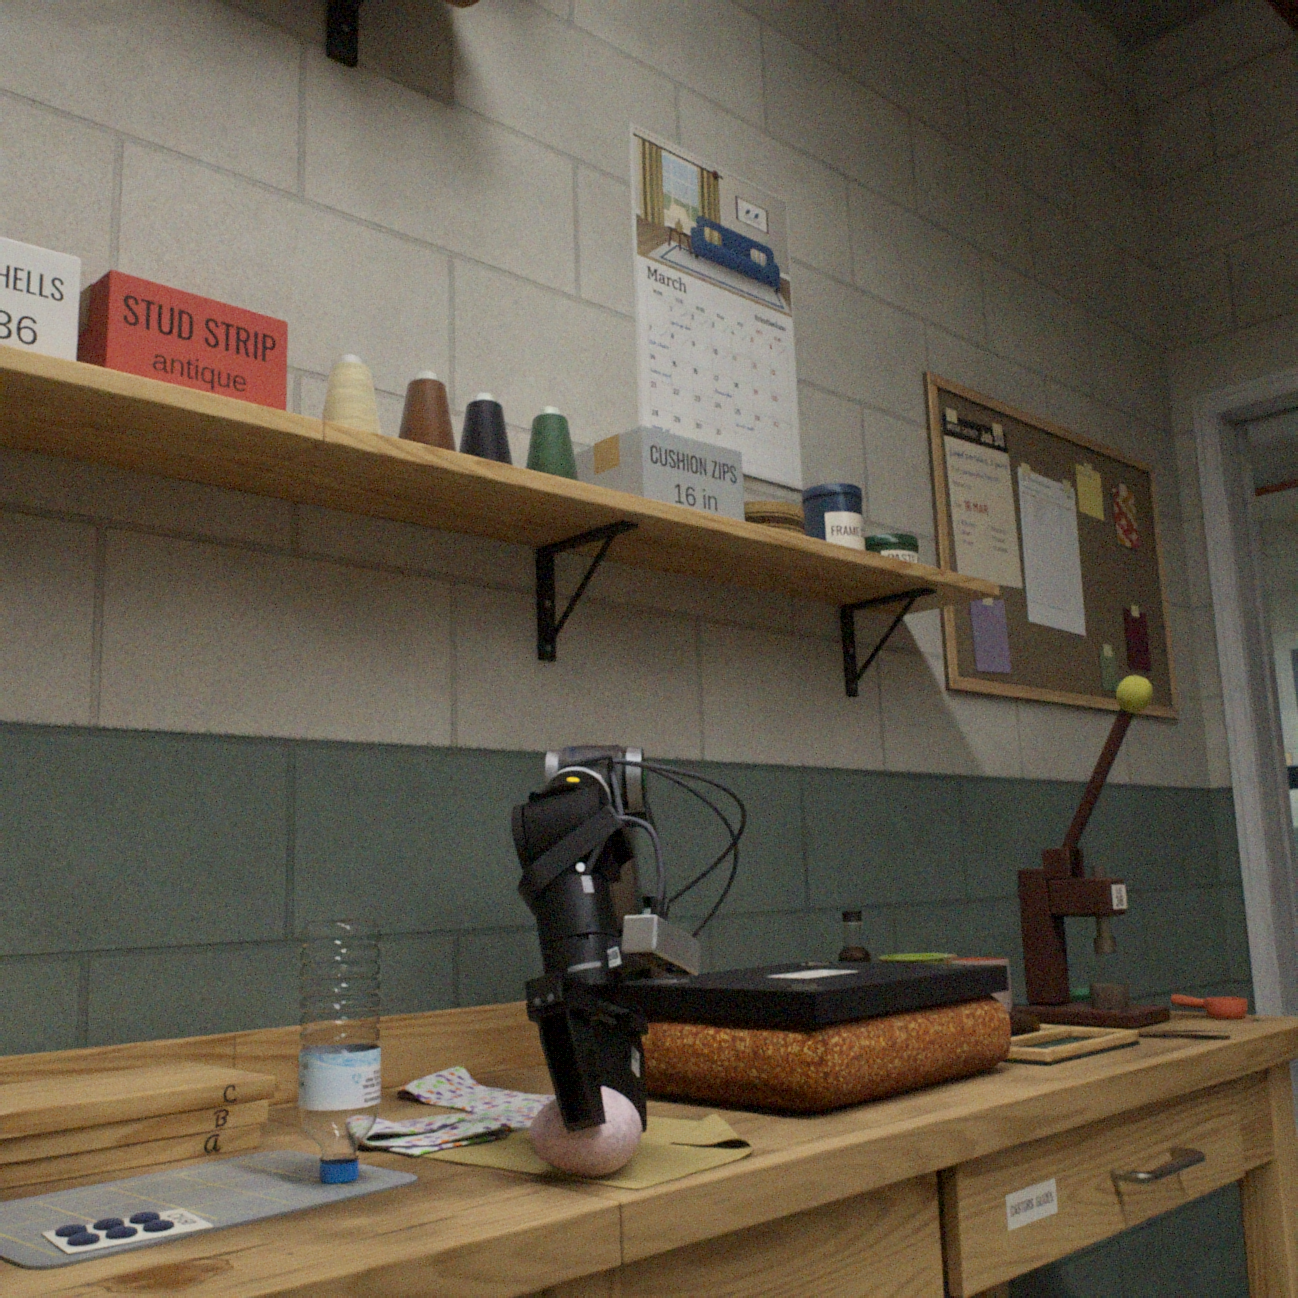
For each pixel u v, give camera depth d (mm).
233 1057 1223
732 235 1967
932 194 2400
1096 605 2585
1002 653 2311
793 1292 980
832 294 2134
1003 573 2357
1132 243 2983
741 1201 902
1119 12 3002
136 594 1260
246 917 1289
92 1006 1176
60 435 1167
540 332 1676
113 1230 760
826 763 1946
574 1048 866
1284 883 2774
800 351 2051
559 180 1740
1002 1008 1300
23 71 1257
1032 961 1738
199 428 1162
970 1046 1240
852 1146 990
